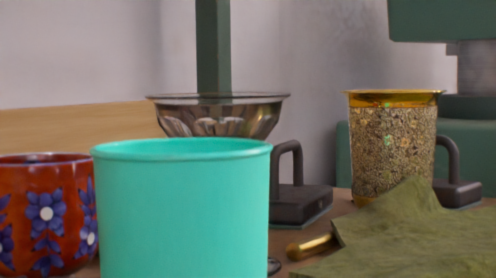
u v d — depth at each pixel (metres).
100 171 0.309
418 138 0.646
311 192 0.690
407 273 0.445
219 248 0.300
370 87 1.485
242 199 0.304
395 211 0.593
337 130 1.235
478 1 1.164
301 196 0.669
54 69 0.750
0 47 0.691
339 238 0.556
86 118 0.735
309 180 1.259
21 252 0.445
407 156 0.646
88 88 0.793
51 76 0.747
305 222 0.653
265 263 0.324
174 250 0.296
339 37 1.349
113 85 0.827
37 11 0.729
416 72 1.729
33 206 0.443
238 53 1.052
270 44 1.130
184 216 0.295
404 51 1.653
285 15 1.169
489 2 1.152
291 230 0.636
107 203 0.307
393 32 1.276
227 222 0.300
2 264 0.450
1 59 0.693
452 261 0.453
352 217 0.595
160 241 0.296
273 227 0.643
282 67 1.165
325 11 1.295
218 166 0.296
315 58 1.266
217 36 0.874
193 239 0.296
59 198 0.448
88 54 0.791
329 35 1.312
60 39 0.756
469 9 1.176
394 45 1.597
